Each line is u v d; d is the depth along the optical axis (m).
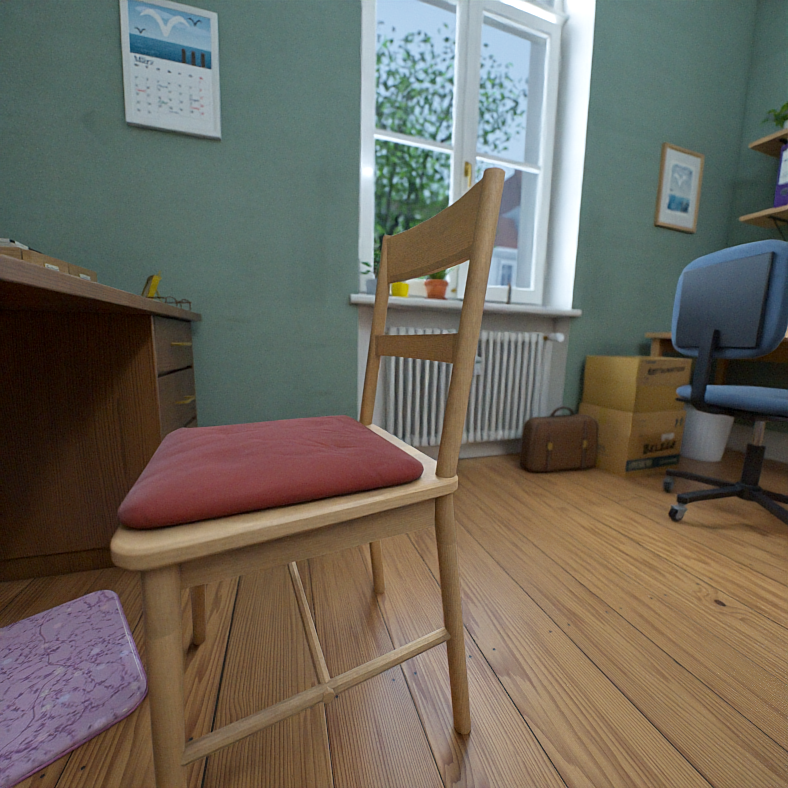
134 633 0.725
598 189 1.796
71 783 0.467
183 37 1.145
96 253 1.174
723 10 1.892
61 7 1.044
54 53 1.057
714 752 0.523
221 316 1.328
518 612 0.814
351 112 1.363
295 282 1.395
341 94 1.342
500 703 0.602
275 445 0.498
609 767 0.506
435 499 0.487
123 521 0.321
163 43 1.130
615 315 1.962
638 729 0.559
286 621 0.773
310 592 0.866
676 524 1.232
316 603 0.830
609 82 1.721
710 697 0.610
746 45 1.988
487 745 0.536
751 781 0.484
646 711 0.587
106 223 1.170
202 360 1.330
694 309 1.224
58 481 0.855
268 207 1.322
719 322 1.131
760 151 1.861
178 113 1.175
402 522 0.462
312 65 1.294
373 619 0.785
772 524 1.235
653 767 0.505
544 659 0.690
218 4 1.172
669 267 2.043
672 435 1.737
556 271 1.943
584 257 1.832
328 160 1.364
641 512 1.320
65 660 0.638
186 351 1.175
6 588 0.836
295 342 1.430
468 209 0.491
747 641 0.731
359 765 0.506
